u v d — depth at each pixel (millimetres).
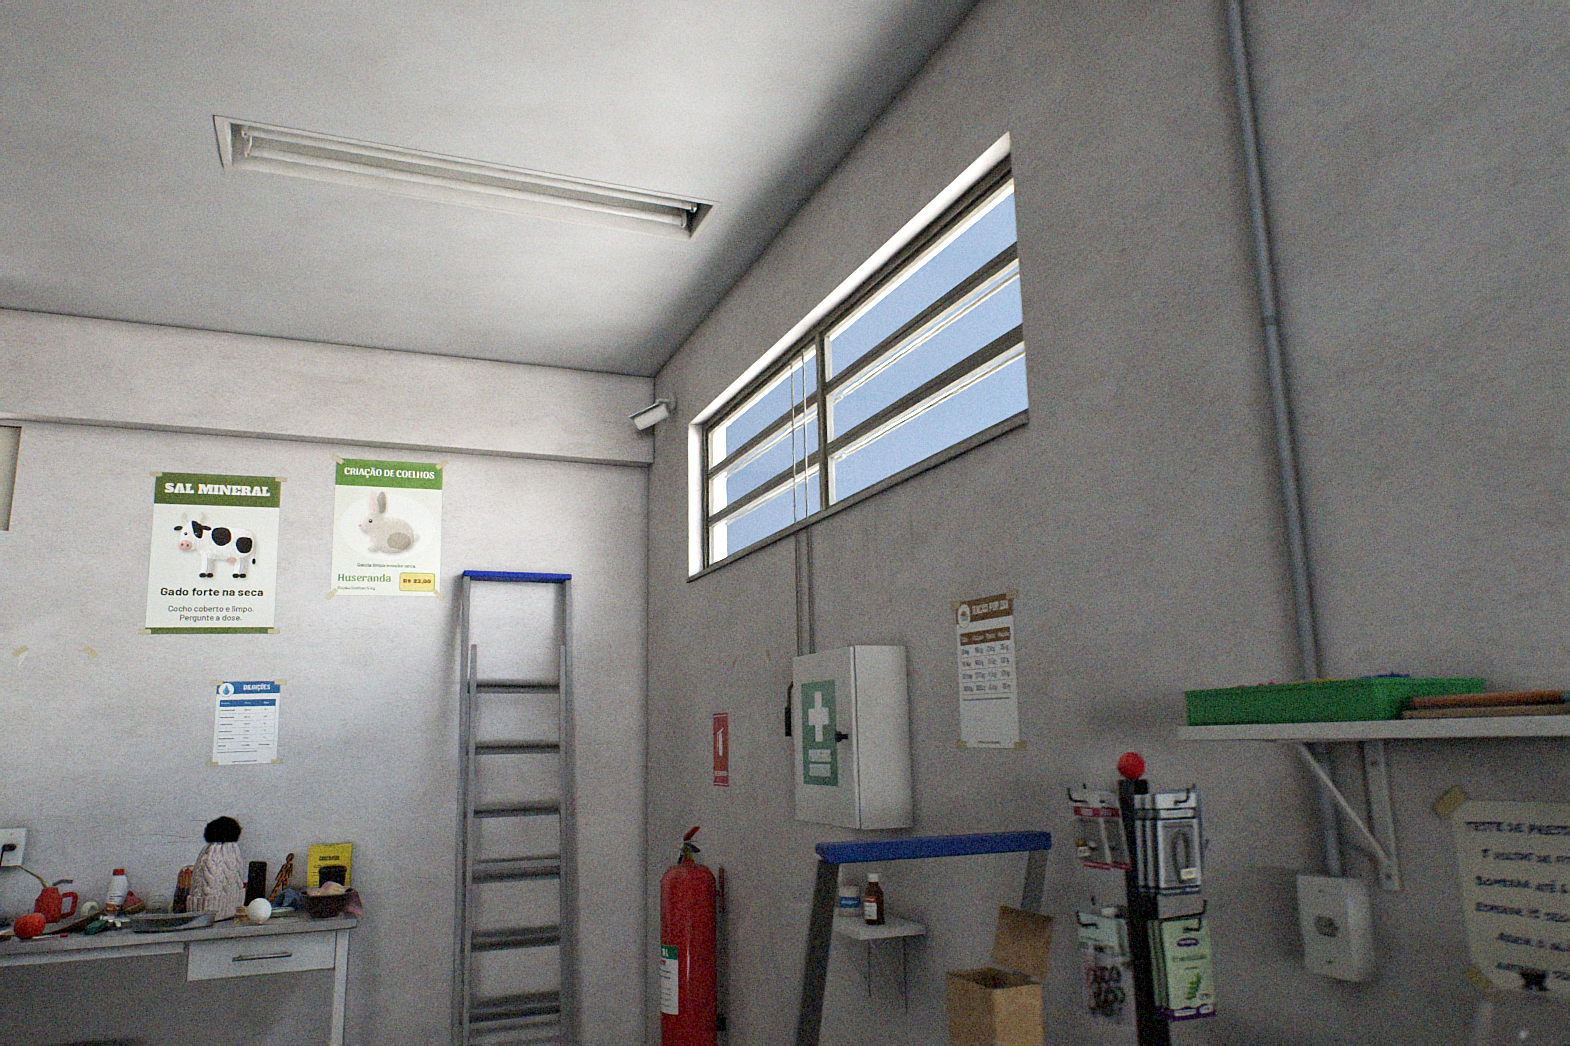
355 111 2719
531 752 4238
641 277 3720
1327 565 1442
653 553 4587
